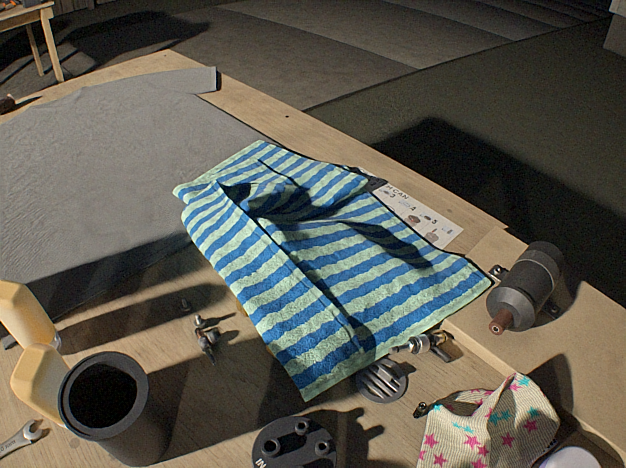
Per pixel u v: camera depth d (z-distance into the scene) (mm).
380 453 336
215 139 724
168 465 318
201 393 374
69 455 311
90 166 654
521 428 337
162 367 393
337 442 344
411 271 458
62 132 749
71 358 389
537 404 329
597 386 358
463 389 384
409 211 594
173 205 580
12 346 390
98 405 310
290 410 367
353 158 697
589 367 376
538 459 322
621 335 405
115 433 246
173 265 499
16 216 550
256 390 381
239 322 441
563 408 344
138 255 502
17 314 324
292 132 758
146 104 839
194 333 427
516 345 401
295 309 411
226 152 691
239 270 439
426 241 547
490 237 530
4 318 328
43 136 739
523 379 328
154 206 577
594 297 451
